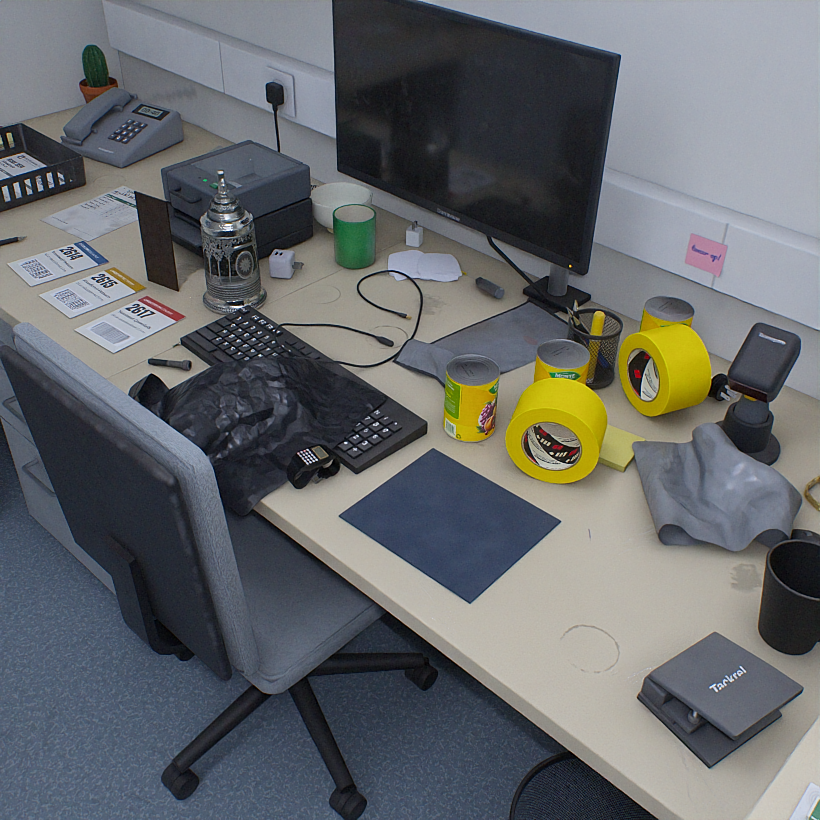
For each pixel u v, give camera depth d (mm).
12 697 1889
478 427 1356
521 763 1791
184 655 1944
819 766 756
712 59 1360
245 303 1634
